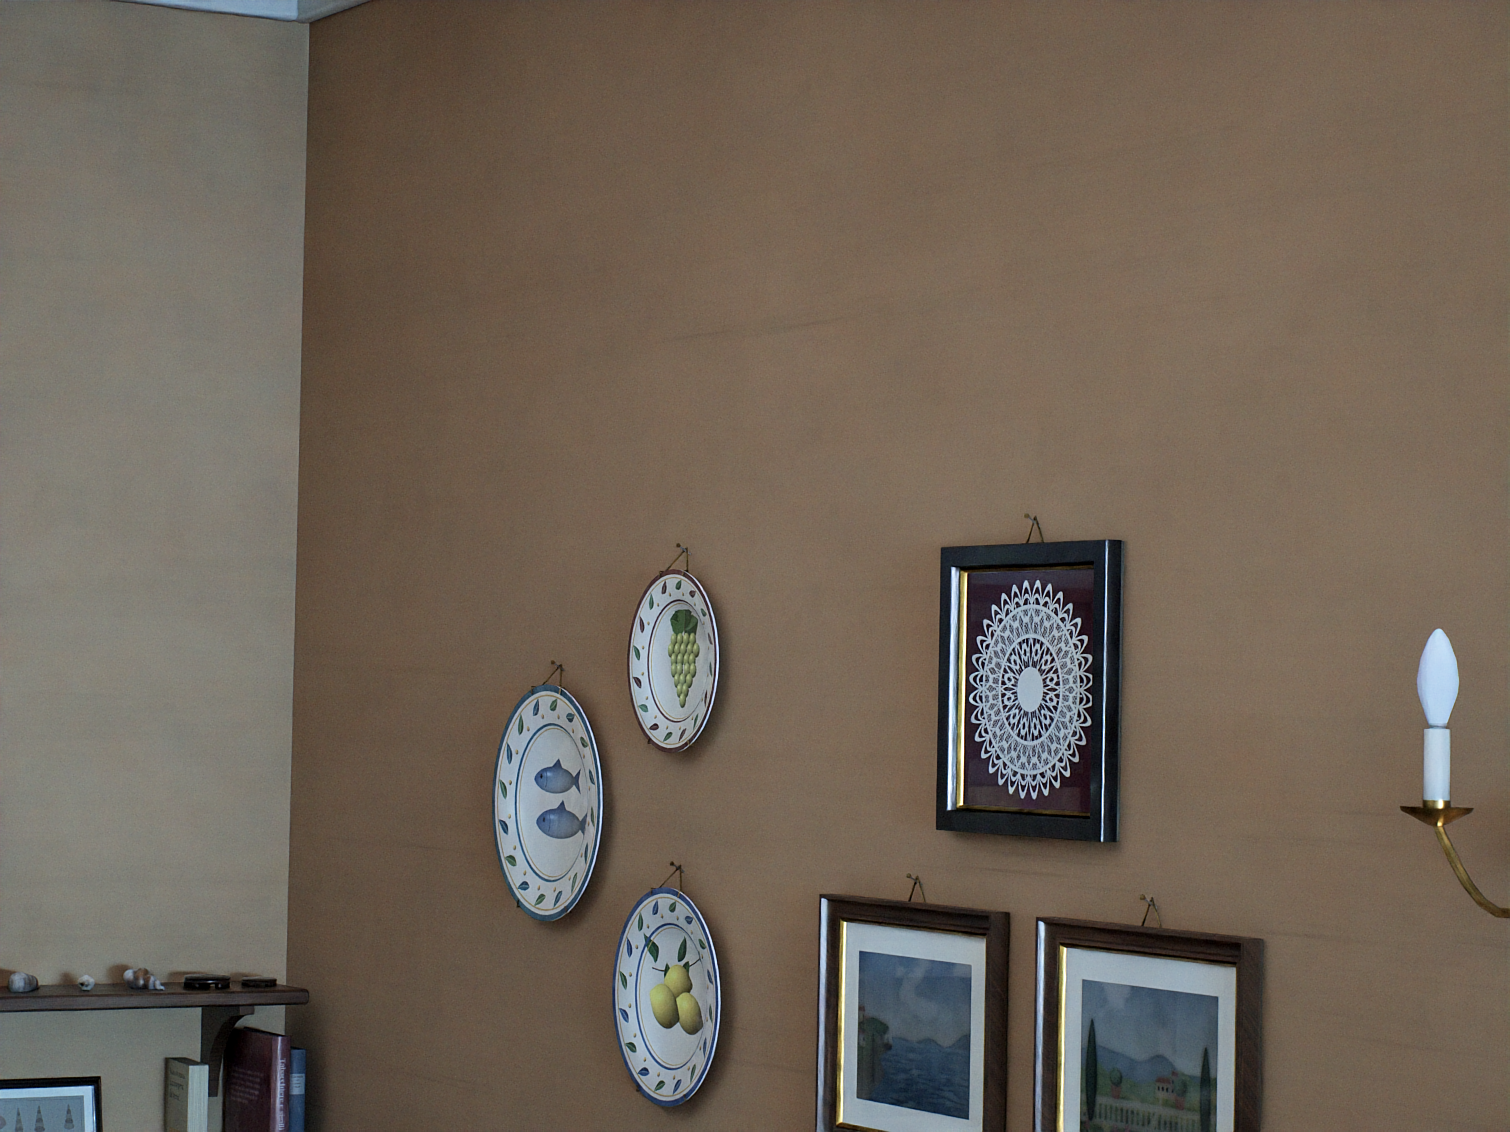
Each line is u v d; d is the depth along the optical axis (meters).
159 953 5.349
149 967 5.341
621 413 4.617
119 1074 5.314
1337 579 3.410
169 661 5.367
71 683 5.291
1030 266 3.856
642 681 4.506
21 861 5.247
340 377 5.357
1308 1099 3.419
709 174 4.447
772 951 4.255
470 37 5.027
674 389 4.502
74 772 5.290
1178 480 3.624
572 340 4.737
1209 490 3.581
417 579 5.109
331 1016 5.303
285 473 5.465
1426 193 3.323
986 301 3.925
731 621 4.363
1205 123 3.607
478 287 4.978
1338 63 3.436
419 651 5.095
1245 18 3.559
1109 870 3.698
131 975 5.214
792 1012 4.212
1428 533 3.304
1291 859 3.453
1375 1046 3.340
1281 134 3.505
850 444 4.149
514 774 4.796
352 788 5.269
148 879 5.343
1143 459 3.674
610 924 4.593
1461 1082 3.240
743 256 4.370
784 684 4.253
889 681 4.061
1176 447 3.629
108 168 5.337
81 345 5.310
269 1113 5.234
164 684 5.362
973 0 3.967
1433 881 3.281
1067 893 3.759
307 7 5.440
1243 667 3.525
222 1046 5.349
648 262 4.570
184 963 5.368
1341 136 3.428
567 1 4.784
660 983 4.466
